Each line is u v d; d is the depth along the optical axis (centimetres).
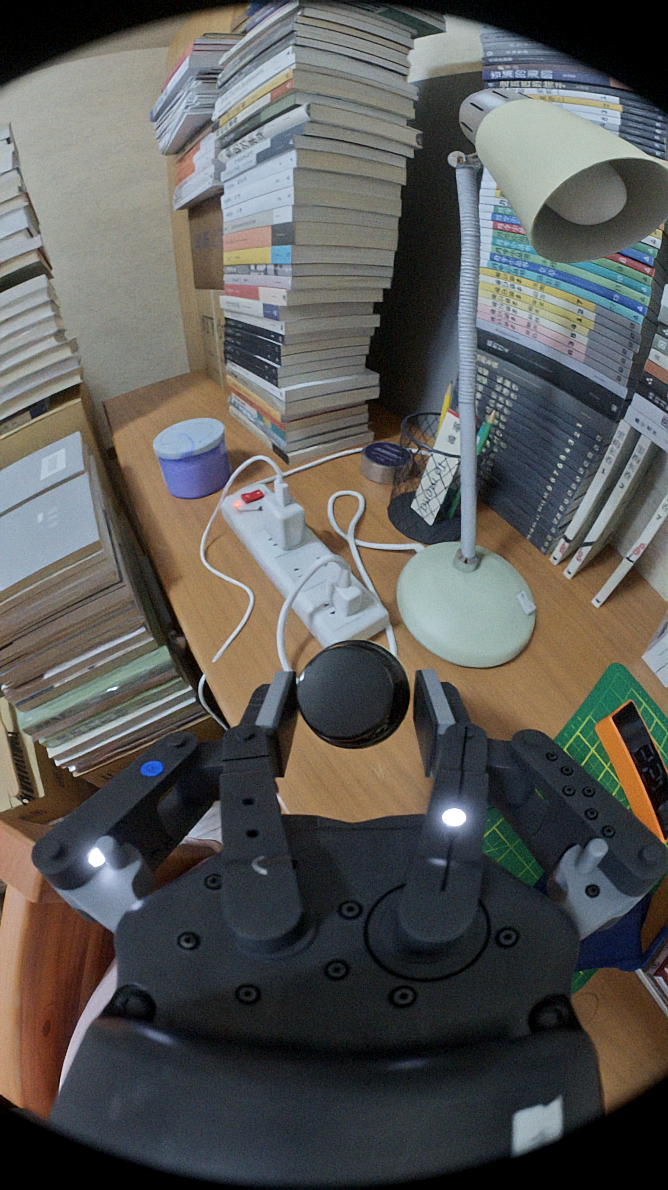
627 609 37.1
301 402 45.4
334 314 38.0
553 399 31.0
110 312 133.8
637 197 5.9
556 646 34.2
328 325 38.6
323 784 27.0
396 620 36.4
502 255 25.0
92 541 29.7
